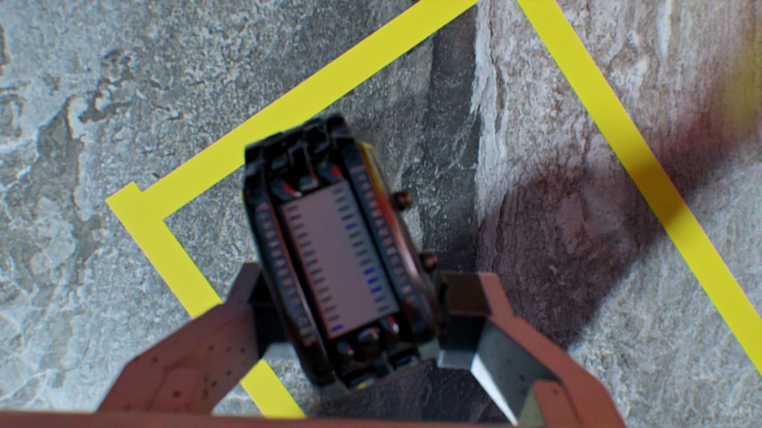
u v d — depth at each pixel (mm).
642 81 372
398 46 359
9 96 344
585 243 373
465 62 363
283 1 354
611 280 375
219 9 351
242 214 356
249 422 56
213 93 352
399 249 79
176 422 55
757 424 385
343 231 84
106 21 347
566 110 369
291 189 84
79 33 346
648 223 375
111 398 65
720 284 380
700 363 381
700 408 382
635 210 374
